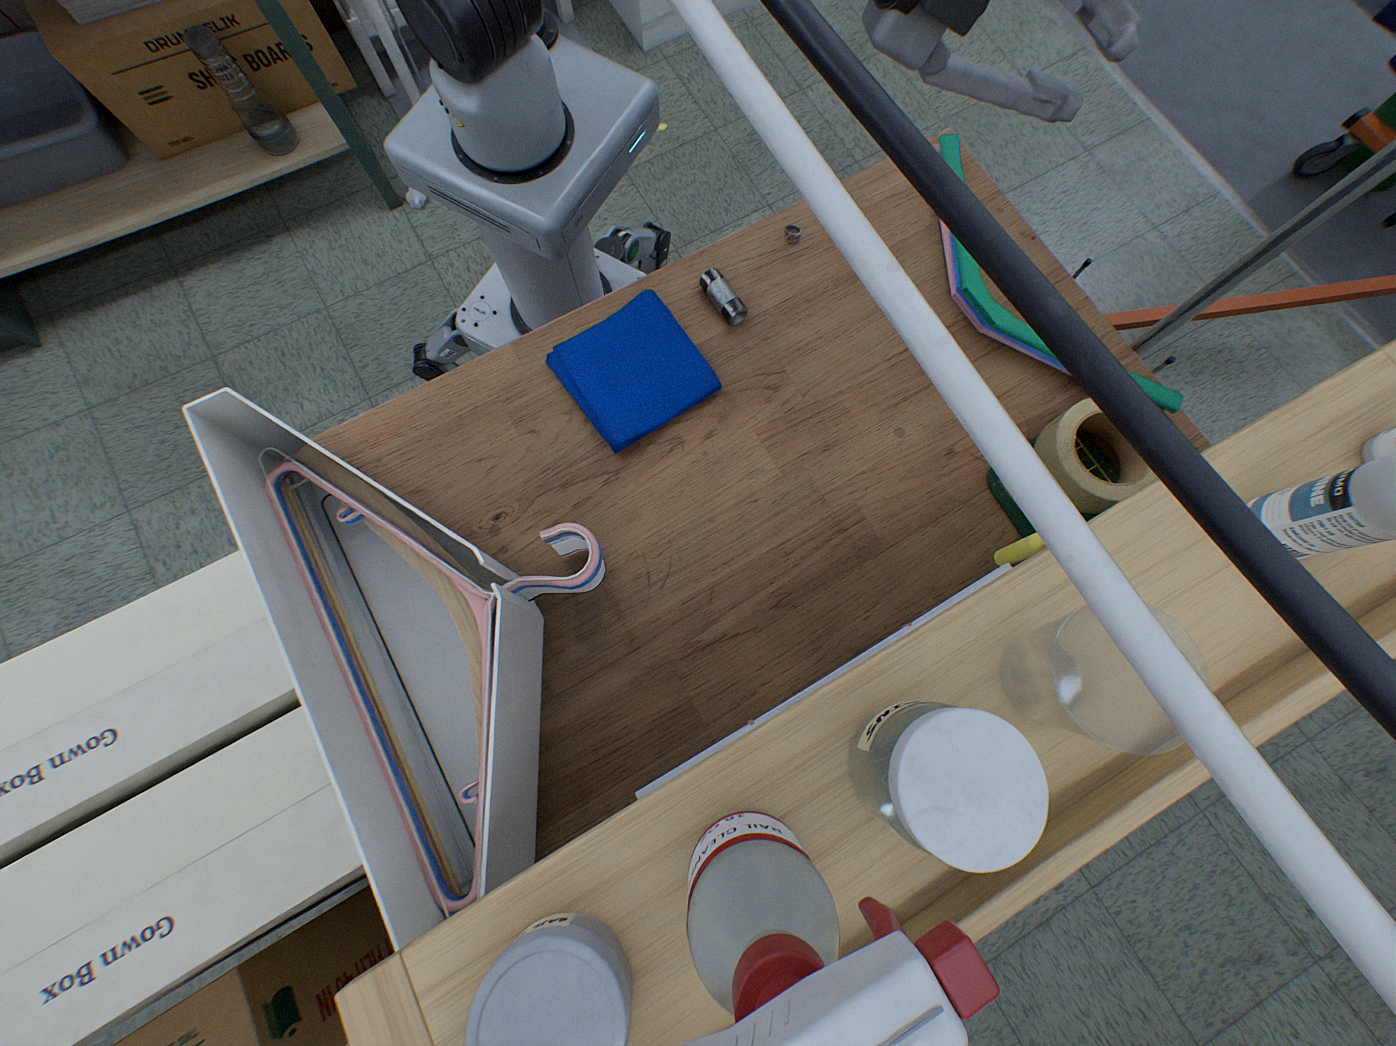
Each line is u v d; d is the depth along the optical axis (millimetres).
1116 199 1877
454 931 373
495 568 540
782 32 2030
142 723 701
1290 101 1970
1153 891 1401
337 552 658
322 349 1717
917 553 669
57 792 684
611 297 745
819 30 147
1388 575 436
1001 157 1913
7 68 1579
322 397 1681
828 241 769
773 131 141
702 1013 364
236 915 654
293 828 675
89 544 1571
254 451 614
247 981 811
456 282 1777
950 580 662
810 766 399
